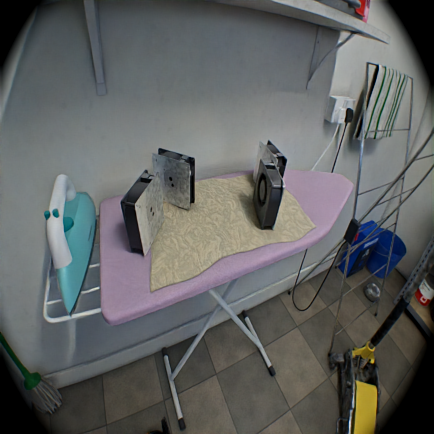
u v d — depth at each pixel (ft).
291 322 4.575
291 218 2.134
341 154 3.660
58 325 2.715
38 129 1.658
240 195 2.346
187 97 2.110
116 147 2.037
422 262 4.205
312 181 2.700
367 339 4.328
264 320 4.575
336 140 3.421
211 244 1.804
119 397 3.359
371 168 4.396
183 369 3.792
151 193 1.639
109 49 1.640
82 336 3.007
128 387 3.486
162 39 1.776
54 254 1.282
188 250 1.735
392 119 3.493
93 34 1.368
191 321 4.020
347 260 3.453
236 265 1.674
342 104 2.899
